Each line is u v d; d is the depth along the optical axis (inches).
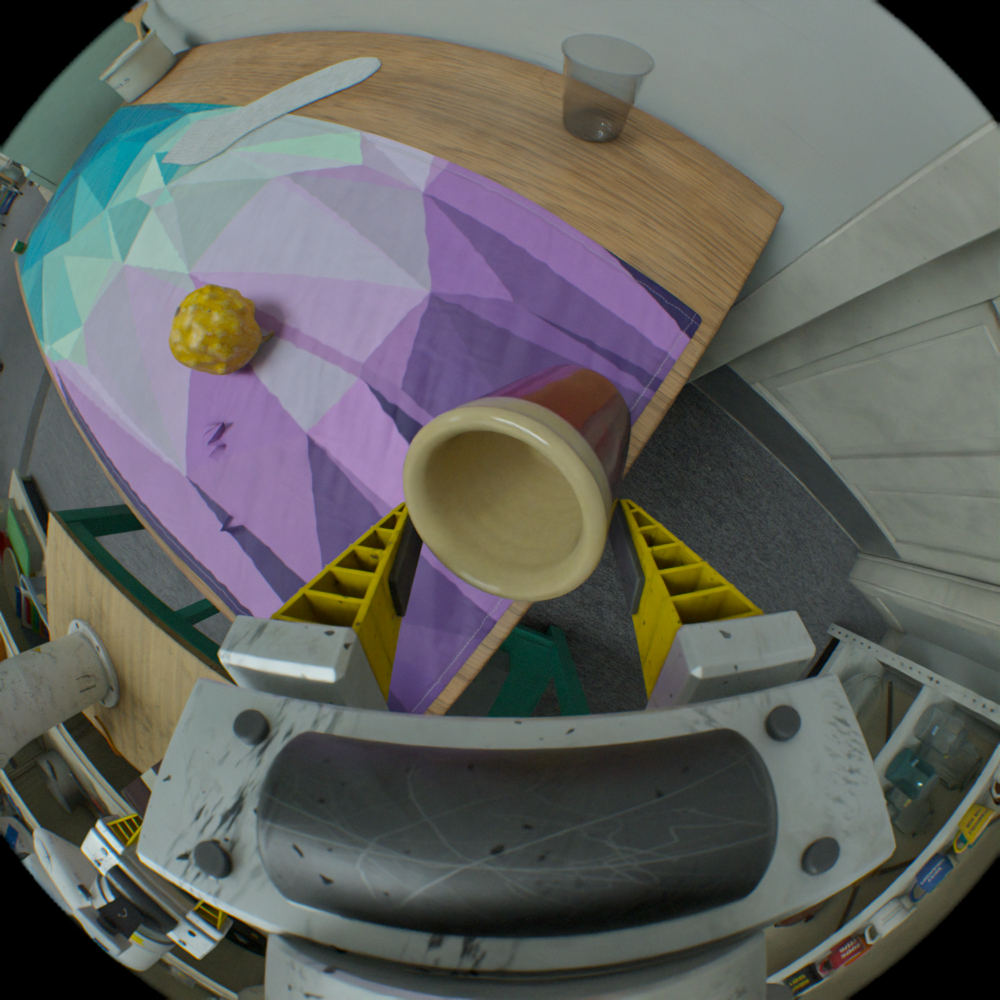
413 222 10.85
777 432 35.07
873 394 20.17
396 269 10.91
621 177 10.79
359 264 10.92
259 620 2.77
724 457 40.85
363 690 2.81
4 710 4.63
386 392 11.05
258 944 18.72
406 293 10.94
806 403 27.79
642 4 5.75
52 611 13.15
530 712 36.45
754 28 4.47
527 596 4.12
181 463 11.14
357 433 11.10
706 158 10.71
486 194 10.81
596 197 10.83
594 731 2.08
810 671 41.58
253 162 10.74
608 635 41.55
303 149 10.74
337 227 10.87
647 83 9.66
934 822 13.56
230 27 9.11
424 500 4.23
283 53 10.43
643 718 2.12
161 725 13.23
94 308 10.94
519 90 10.65
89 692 11.17
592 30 8.02
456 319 10.96
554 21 8.17
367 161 10.77
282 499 11.16
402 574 3.99
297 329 11.00
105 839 3.77
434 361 11.02
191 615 29.95
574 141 10.74
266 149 10.72
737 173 10.72
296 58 10.48
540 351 10.99
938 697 21.47
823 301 13.73
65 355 11.03
